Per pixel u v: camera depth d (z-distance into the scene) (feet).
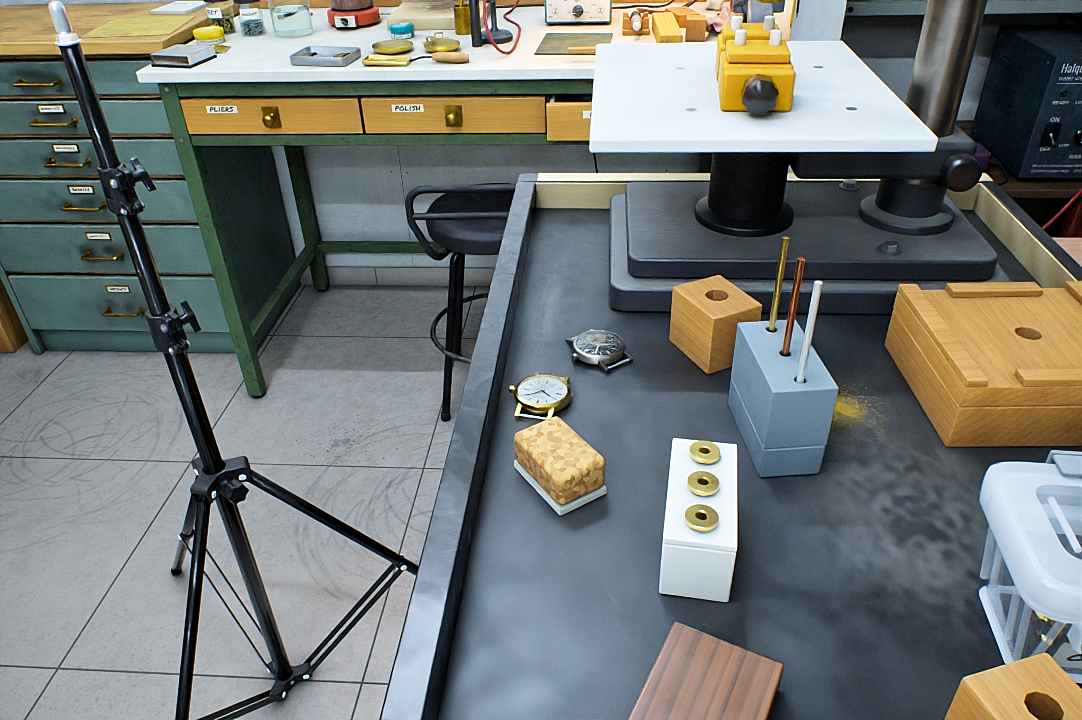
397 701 1.067
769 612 1.275
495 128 5.832
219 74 5.700
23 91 6.625
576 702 1.156
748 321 1.777
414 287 9.122
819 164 1.999
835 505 1.465
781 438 1.476
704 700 1.089
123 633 5.328
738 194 2.065
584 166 8.242
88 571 5.780
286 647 5.203
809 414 1.448
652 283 2.019
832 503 1.470
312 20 7.028
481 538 1.423
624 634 1.249
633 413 1.704
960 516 1.434
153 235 7.300
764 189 2.050
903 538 1.395
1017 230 2.221
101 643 5.268
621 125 1.786
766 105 1.756
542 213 2.564
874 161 1.985
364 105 5.805
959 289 1.770
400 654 1.127
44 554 5.927
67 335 8.123
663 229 2.139
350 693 4.917
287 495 4.198
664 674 1.123
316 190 8.603
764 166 2.014
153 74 5.734
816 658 1.205
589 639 1.243
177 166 6.904
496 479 1.547
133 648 5.229
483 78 5.586
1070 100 5.985
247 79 5.706
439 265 9.010
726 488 1.322
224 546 5.943
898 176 2.003
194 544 3.895
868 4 6.172
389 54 5.922
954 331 1.661
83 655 5.195
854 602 1.287
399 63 5.636
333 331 8.388
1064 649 1.105
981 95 6.990
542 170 8.298
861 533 1.407
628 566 1.361
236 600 5.528
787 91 1.797
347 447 6.838
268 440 6.945
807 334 1.384
